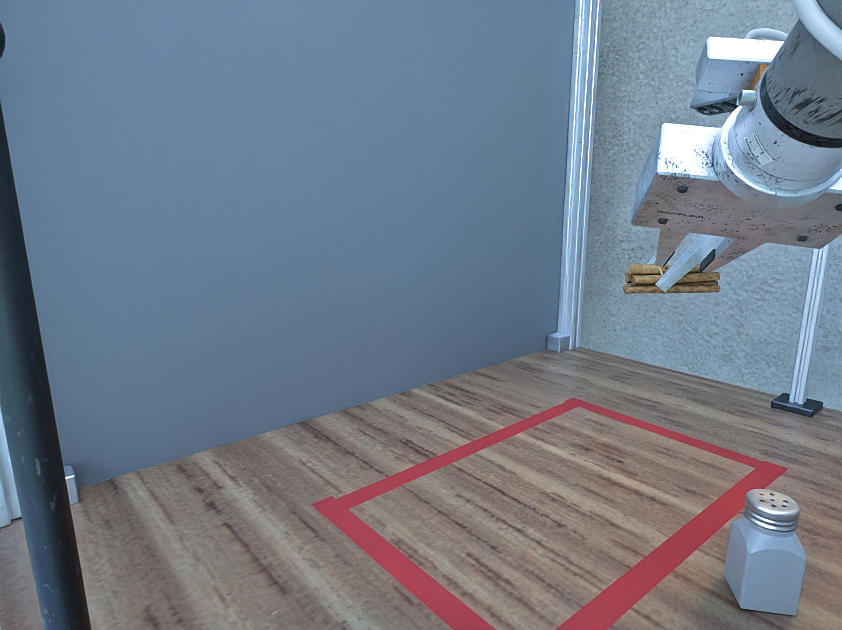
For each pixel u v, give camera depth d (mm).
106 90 608
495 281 1090
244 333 763
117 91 614
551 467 705
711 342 1178
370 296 894
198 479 679
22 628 445
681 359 1233
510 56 1009
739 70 340
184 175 676
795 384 886
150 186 653
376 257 889
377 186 866
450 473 691
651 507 614
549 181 1147
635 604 469
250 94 711
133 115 629
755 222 361
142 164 644
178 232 683
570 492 646
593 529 574
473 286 1051
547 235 1175
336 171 814
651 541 554
